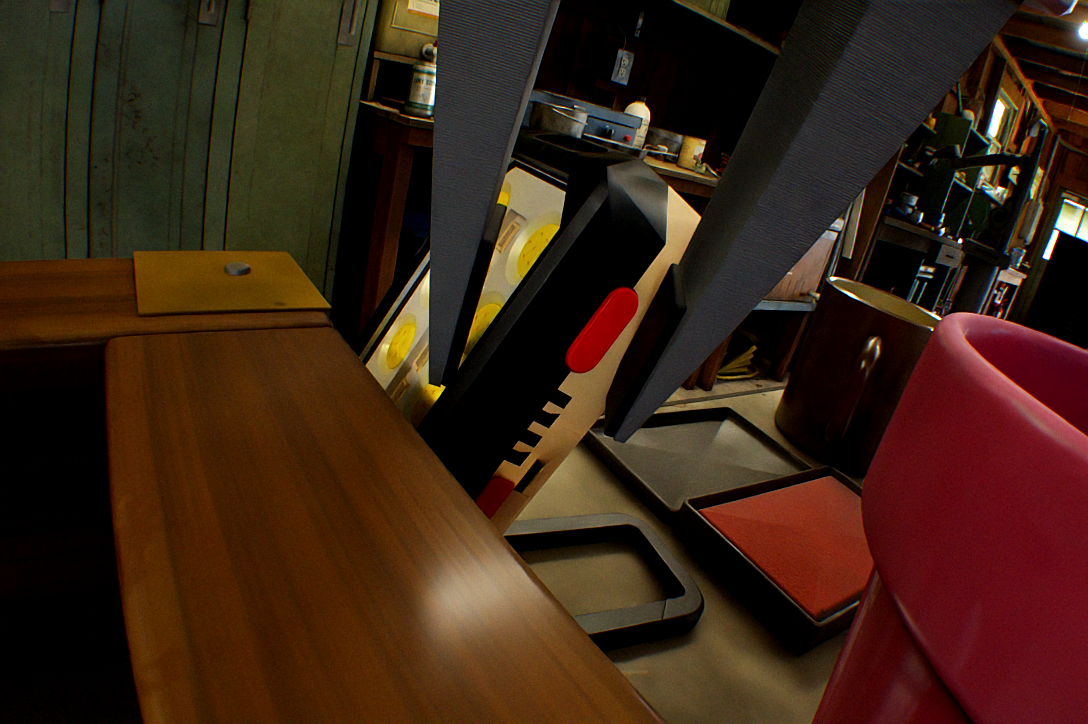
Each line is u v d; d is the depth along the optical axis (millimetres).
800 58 75
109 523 102
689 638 188
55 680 103
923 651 69
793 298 2451
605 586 202
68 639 106
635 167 111
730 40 2219
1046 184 6100
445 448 115
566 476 259
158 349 73
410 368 144
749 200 82
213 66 1107
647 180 113
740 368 2681
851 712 96
